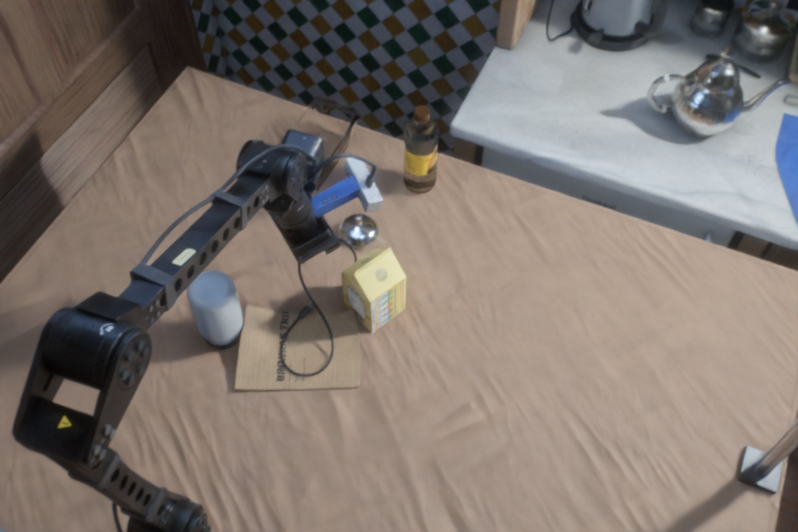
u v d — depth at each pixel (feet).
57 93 6.917
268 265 4.903
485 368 4.531
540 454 4.255
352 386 4.441
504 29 5.754
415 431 4.314
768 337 4.674
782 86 5.713
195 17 8.408
